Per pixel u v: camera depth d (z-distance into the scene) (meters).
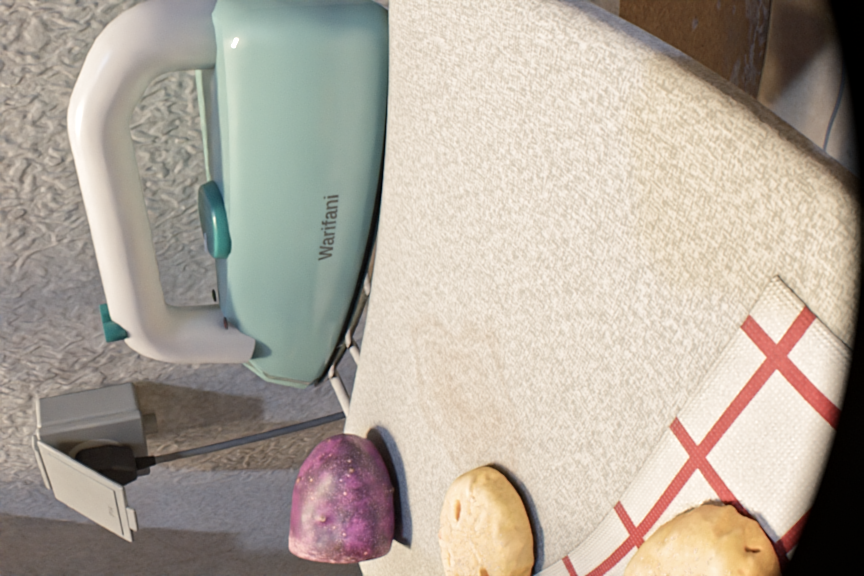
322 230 0.290
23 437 0.554
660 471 0.084
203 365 0.521
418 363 0.235
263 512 0.664
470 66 0.164
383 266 0.261
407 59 0.204
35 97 0.391
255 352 0.375
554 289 0.137
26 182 0.421
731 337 0.065
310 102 0.249
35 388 0.521
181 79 0.390
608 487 0.107
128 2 0.363
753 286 0.058
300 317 0.337
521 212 0.151
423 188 0.213
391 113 0.228
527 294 0.152
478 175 0.173
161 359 0.369
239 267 0.327
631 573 0.076
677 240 0.084
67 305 0.477
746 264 0.061
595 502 0.111
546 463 0.140
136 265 0.331
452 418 0.206
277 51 0.241
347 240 0.294
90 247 0.451
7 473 0.581
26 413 0.537
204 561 0.717
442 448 0.214
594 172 0.114
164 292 0.477
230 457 0.596
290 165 0.271
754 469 0.051
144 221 0.325
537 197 0.142
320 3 0.226
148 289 0.342
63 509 0.621
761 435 0.051
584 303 0.123
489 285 0.174
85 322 0.487
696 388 0.075
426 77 0.194
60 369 0.511
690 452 0.074
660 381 0.090
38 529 0.640
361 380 0.303
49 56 0.378
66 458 0.463
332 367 0.379
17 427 0.546
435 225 0.208
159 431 0.563
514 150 0.150
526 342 0.154
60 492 0.507
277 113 0.258
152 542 0.675
